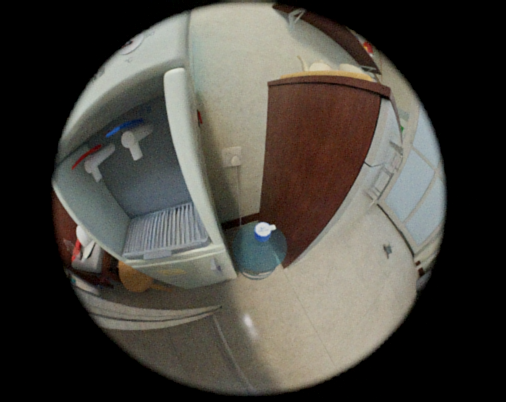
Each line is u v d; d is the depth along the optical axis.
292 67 0.279
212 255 0.265
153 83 0.057
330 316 0.352
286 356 0.209
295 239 0.454
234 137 0.455
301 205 0.378
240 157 0.519
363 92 0.081
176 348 0.194
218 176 0.553
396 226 0.699
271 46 0.194
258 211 0.851
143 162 0.187
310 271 0.600
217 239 0.223
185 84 0.061
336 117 0.167
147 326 0.052
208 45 0.150
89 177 0.092
